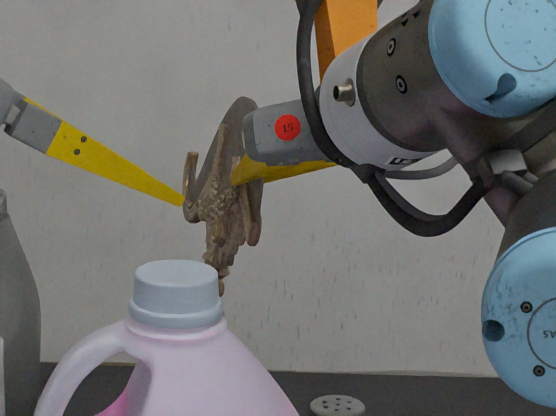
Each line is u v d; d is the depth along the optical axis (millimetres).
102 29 1380
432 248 1439
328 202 1421
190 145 1410
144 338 772
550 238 559
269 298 1445
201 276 779
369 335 1458
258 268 1438
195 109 1401
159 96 1397
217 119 1403
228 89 1395
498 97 649
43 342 1456
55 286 1442
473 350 1463
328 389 1424
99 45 1383
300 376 1451
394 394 1418
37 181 1413
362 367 1467
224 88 1395
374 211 1425
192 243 1435
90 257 1438
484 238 1432
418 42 663
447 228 694
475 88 642
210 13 1376
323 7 789
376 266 1440
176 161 1414
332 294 1445
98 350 782
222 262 951
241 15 1376
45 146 868
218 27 1380
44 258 1434
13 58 1382
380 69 697
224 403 763
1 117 860
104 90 1395
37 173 1411
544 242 557
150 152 1411
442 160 1415
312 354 1461
